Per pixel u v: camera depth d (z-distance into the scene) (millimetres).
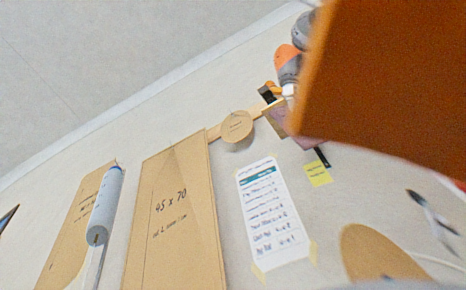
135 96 2421
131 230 1271
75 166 2150
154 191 1354
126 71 2363
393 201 930
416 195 748
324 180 1026
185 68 2317
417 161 195
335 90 183
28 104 2482
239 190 1167
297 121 192
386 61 176
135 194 1512
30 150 2632
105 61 2338
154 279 1080
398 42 172
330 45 174
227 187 1211
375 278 679
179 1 2161
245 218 1076
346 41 173
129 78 2383
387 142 193
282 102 1181
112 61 2336
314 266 916
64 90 2432
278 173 1128
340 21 169
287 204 1031
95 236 1258
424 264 860
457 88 179
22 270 1703
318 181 1032
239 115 1433
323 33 172
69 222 1690
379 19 168
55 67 2364
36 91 2440
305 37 907
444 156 193
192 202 1179
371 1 165
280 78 994
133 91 2421
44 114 2512
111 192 1364
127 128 2149
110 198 1340
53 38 2282
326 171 1043
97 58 2330
